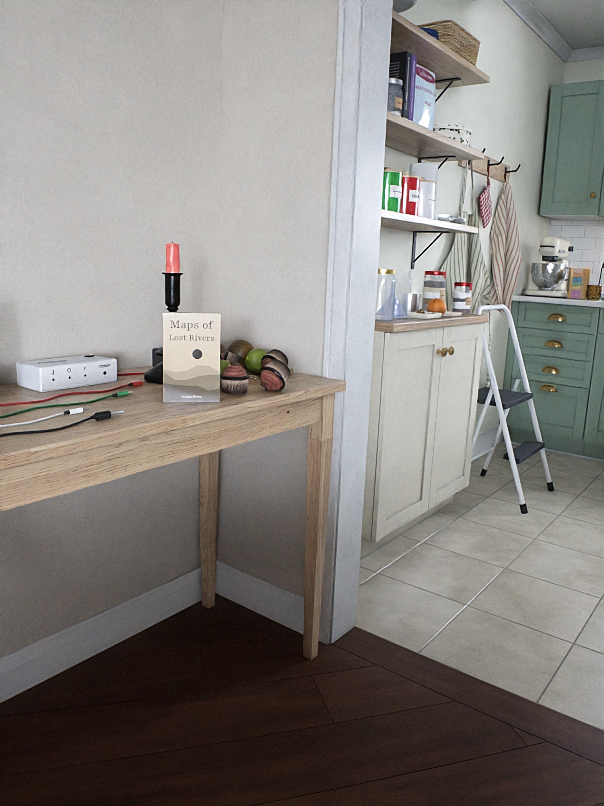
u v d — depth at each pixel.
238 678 1.590
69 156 1.389
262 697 1.522
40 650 1.521
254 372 1.588
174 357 1.222
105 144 1.455
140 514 1.725
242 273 1.755
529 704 1.525
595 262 3.947
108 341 1.554
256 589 1.888
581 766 1.325
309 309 1.632
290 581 1.816
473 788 1.262
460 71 2.367
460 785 1.270
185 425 1.142
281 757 1.332
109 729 1.387
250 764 1.308
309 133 1.551
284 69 1.568
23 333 1.373
